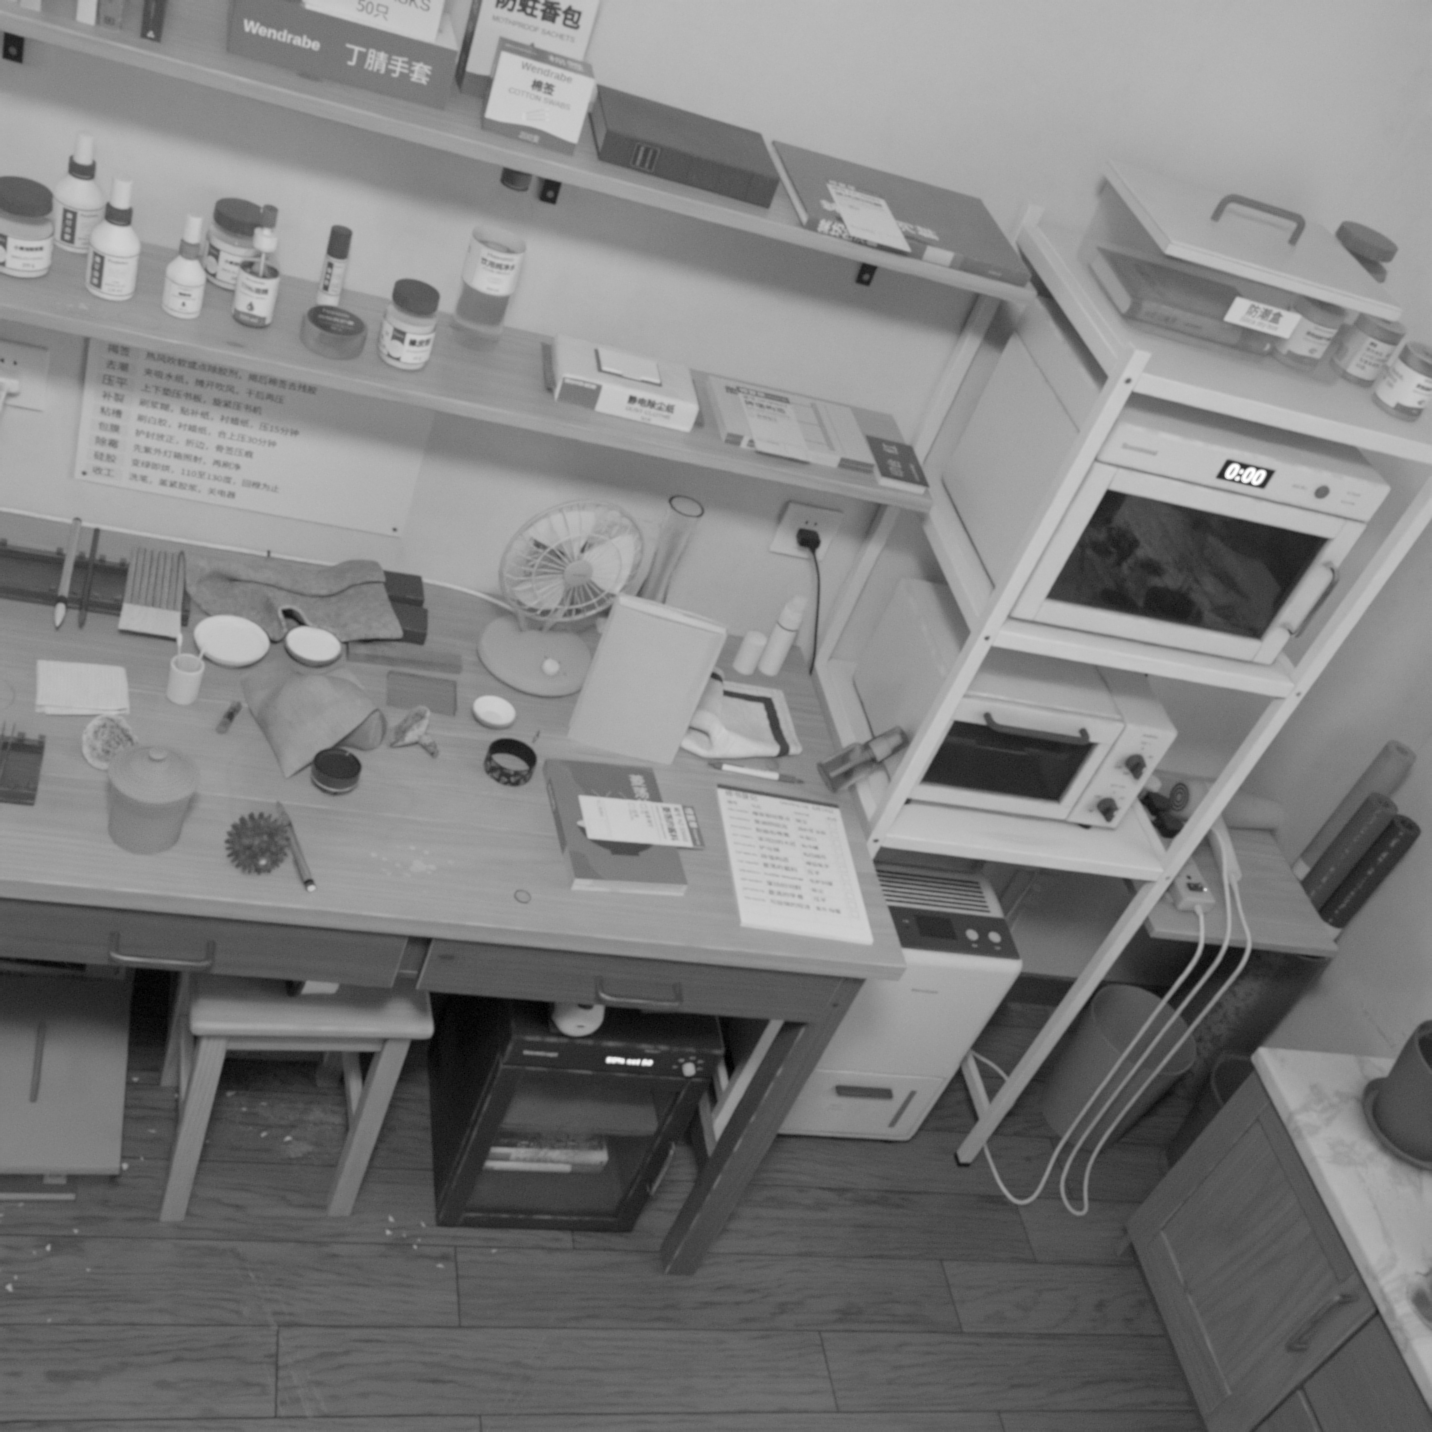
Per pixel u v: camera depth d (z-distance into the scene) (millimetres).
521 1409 2262
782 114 1981
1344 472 2019
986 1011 2603
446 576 2337
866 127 2010
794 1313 2525
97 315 1786
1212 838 2695
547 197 1988
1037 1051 2677
